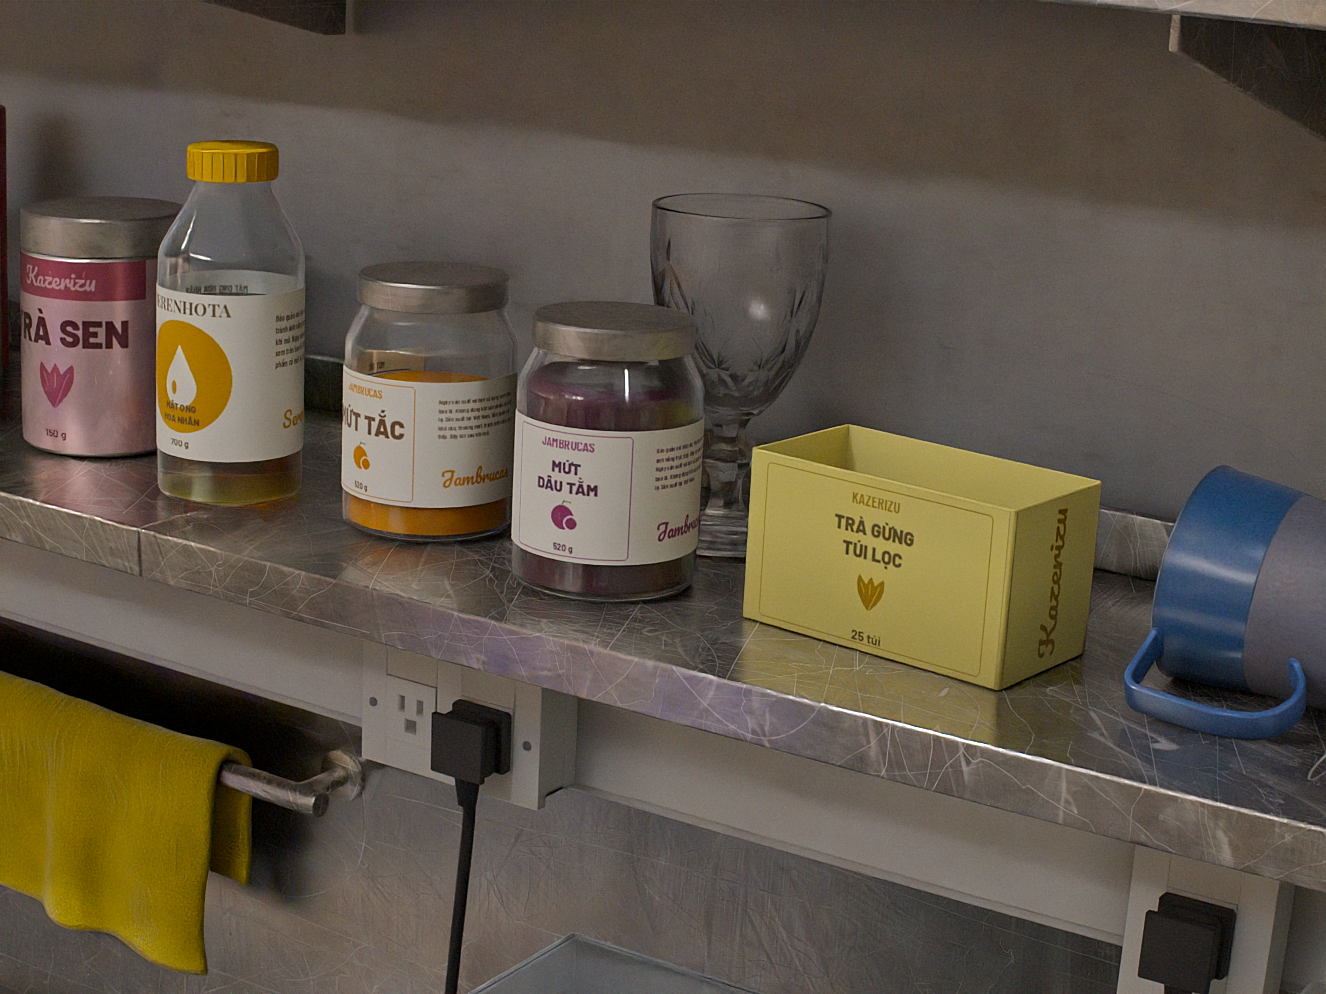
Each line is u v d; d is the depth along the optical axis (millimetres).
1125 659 988
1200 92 1056
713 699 949
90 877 1476
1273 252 1052
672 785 1251
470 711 1254
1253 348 1066
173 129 1407
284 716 1441
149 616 1446
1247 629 909
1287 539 907
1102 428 1116
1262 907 1034
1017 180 1115
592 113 1240
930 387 1163
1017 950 1189
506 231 1286
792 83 1172
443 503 1100
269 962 1492
